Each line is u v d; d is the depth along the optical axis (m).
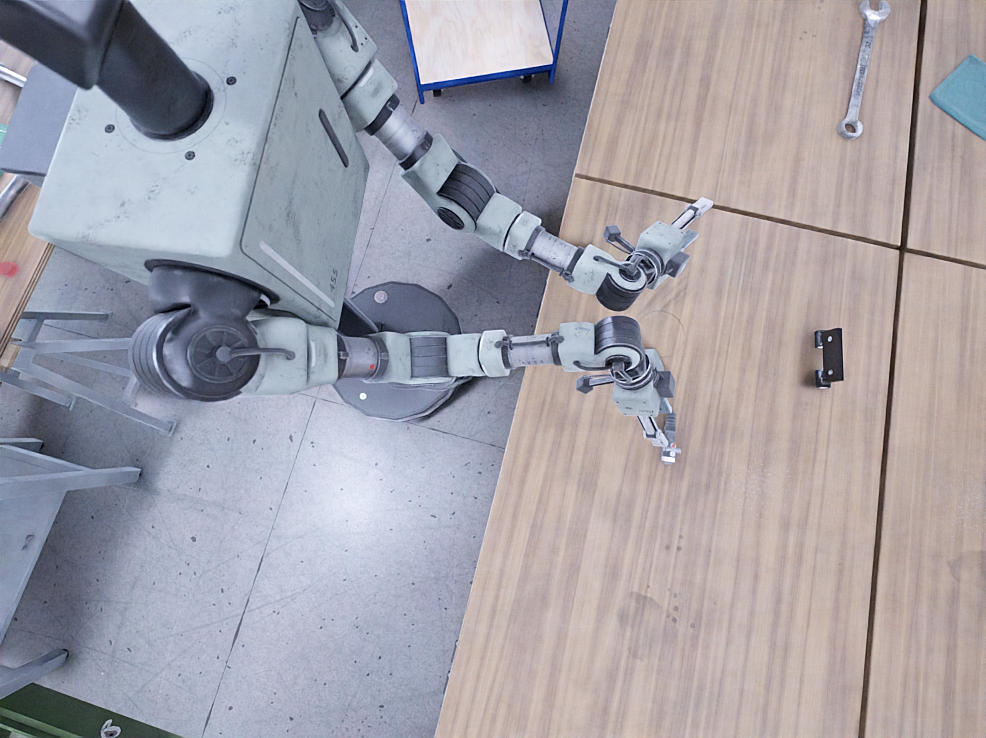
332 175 0.535
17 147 0.420
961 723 0.739
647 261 0.675
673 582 0.789
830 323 0.878
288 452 1.680
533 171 1.901
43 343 1.161
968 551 0.791
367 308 1.518
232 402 1.722
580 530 0.809
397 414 1.444
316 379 0.502
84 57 0.222
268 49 0.394
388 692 1.514
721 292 0.895
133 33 0.306
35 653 1.556
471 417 1.696
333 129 0.517
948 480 0.816
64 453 1.693
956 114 0.961
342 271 0.605
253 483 1.660
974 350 0.863
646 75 0.999
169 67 0.339
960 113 0.961
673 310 0.889
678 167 0.952
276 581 1.590
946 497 0.810
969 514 0.803
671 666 0.762
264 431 1.698
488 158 1.917
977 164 0.942
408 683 1.518
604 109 0.984
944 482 0.815
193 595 1.585
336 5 0.492
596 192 0.944
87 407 1.727
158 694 1.524
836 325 0.877
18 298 1.057
